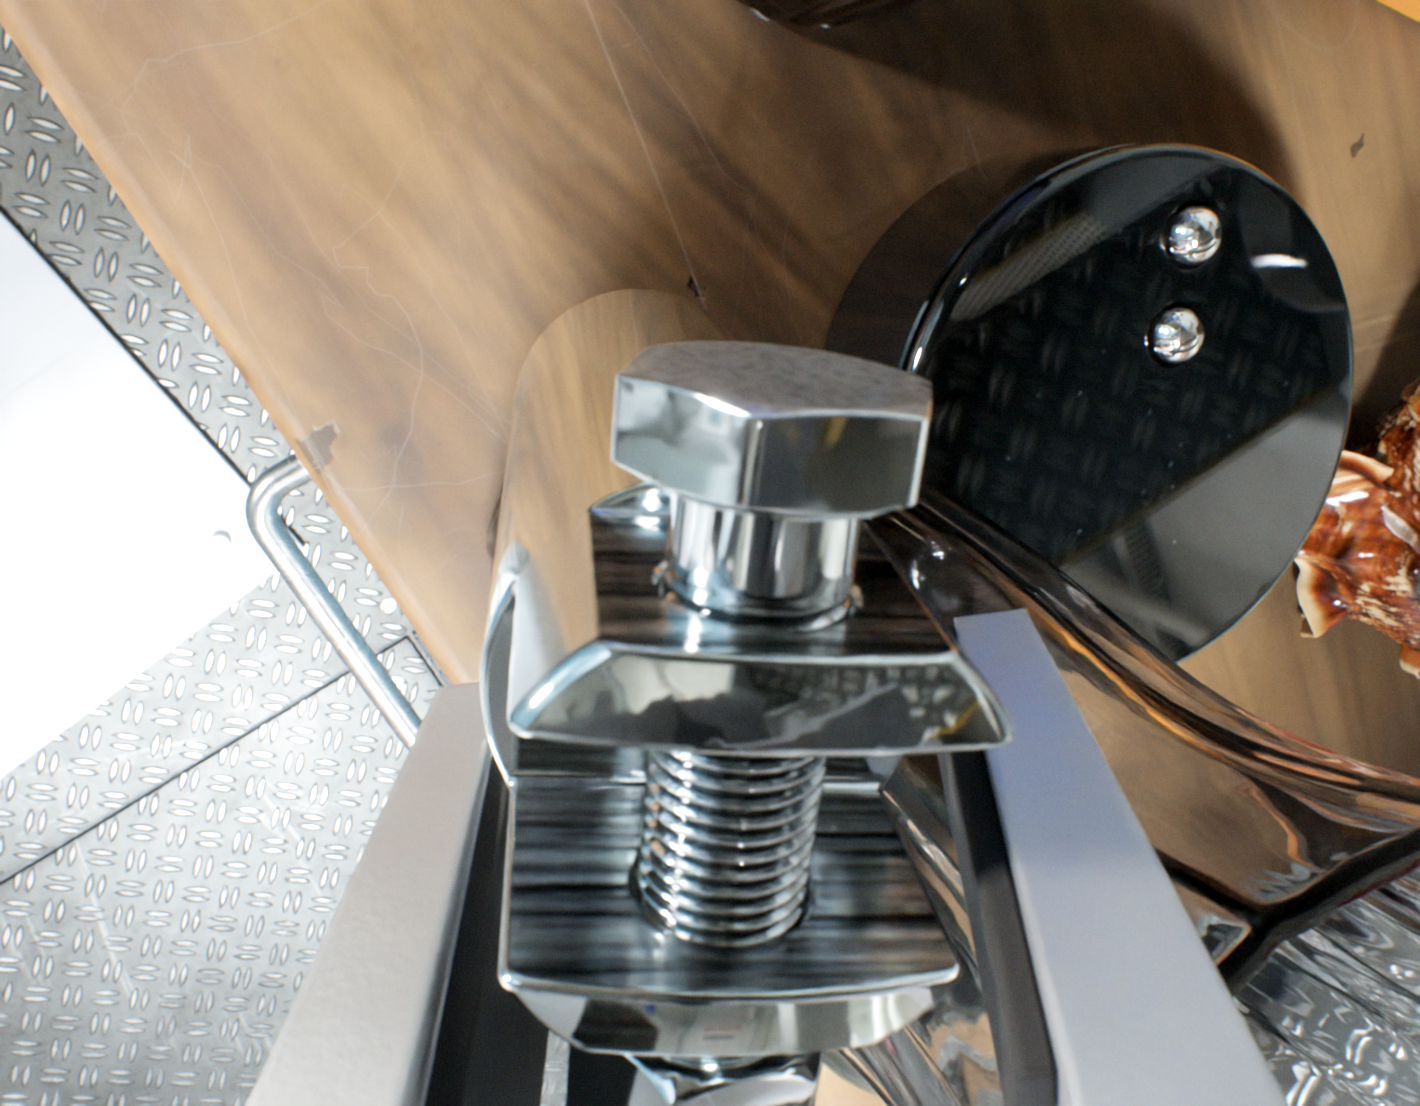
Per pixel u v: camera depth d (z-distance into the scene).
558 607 0.058
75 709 1.031
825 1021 0.060
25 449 0.961
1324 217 0.317
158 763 1.081
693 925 0.062
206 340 0.995
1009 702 0.073
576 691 0.052
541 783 0.074
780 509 0.050
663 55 0.247
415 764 0.078
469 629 0.268
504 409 0.257
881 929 0.064
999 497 0.251
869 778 0.077
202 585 1.038
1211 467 0.268
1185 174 0.244
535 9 0.236
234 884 1.138
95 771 1.064
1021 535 0.256
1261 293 0.259
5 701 1.010
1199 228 0.242
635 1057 0.063
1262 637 0.352
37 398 0.954
